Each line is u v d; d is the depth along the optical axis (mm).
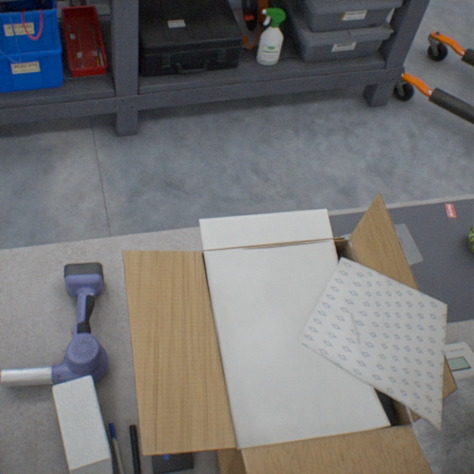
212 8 2806
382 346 1199
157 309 1184
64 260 1522
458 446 1242
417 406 1096
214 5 2820
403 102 3198
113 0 2354
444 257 1605
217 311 1247
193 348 1154
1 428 1280
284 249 1323
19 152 2823
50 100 2658
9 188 2702
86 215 2648
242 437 1113
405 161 2961
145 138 2927
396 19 2807
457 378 1353
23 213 2631
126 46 2529
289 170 2876
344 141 3008
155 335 1150
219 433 1071
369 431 1100
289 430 1125
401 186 2868
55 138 2887
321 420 1139
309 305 1276
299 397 1156
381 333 1206
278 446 1072
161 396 1084
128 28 2464
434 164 2963
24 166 2778
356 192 2828
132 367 1376
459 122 3142
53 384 1341
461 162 2983
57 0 3031
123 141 2907
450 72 3362
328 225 1353
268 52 2800
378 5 2667
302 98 3162
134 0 2373
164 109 3047
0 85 2598
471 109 2996
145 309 1178
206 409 1090
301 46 2864
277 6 3116
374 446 1078
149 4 2790
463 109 3005
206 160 2875
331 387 1178
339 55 2894
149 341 1140
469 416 1280
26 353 1377
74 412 1164
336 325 1246
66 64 2768
